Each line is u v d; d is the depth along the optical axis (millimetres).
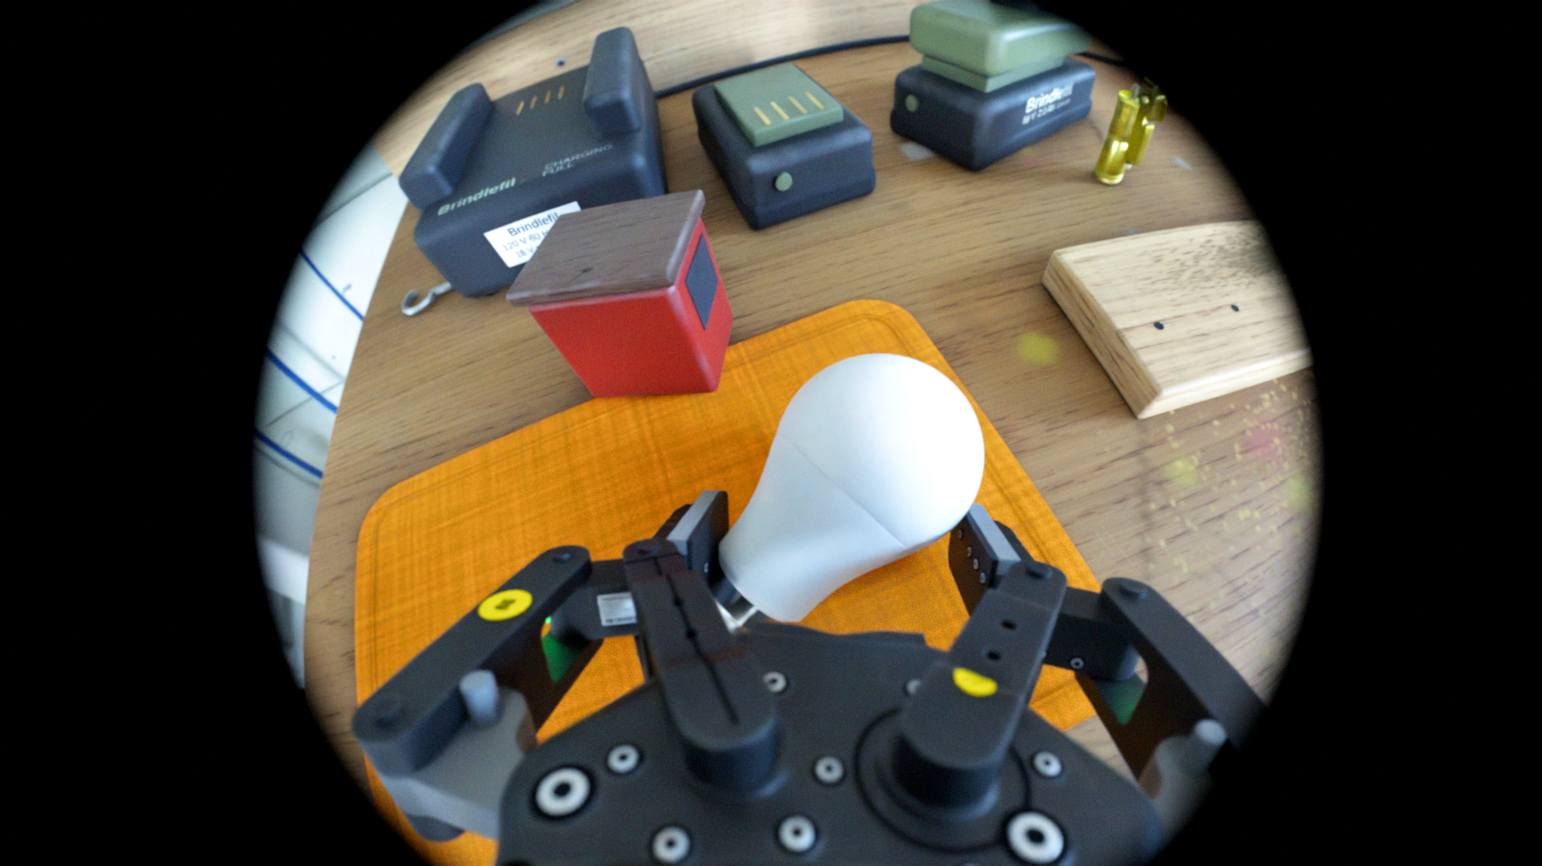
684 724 51
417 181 199
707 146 269
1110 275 176
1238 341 155
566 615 100
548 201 207
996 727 51
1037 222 222
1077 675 97
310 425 528
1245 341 154
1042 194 231
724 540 134
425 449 207
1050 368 182
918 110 245
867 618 146
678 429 188
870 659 74
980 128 223
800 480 117
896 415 108
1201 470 154
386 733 53
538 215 212
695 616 75
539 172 204
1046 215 223
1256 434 157
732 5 301
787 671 71
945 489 111
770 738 52
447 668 67
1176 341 158
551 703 88
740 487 172
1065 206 225
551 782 51
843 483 111
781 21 320
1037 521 152
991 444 167
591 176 204
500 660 73
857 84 312
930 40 213
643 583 83
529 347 227
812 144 212
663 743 58
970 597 120
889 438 107
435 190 206
